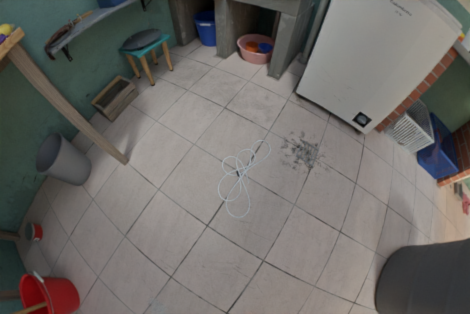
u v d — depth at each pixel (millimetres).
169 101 1033
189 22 1184
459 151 581
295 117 983
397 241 643
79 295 528
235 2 865
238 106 1011
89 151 887
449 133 726
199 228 728
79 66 725
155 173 834
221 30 1005
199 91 1065
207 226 732
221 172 839
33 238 563
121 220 728
